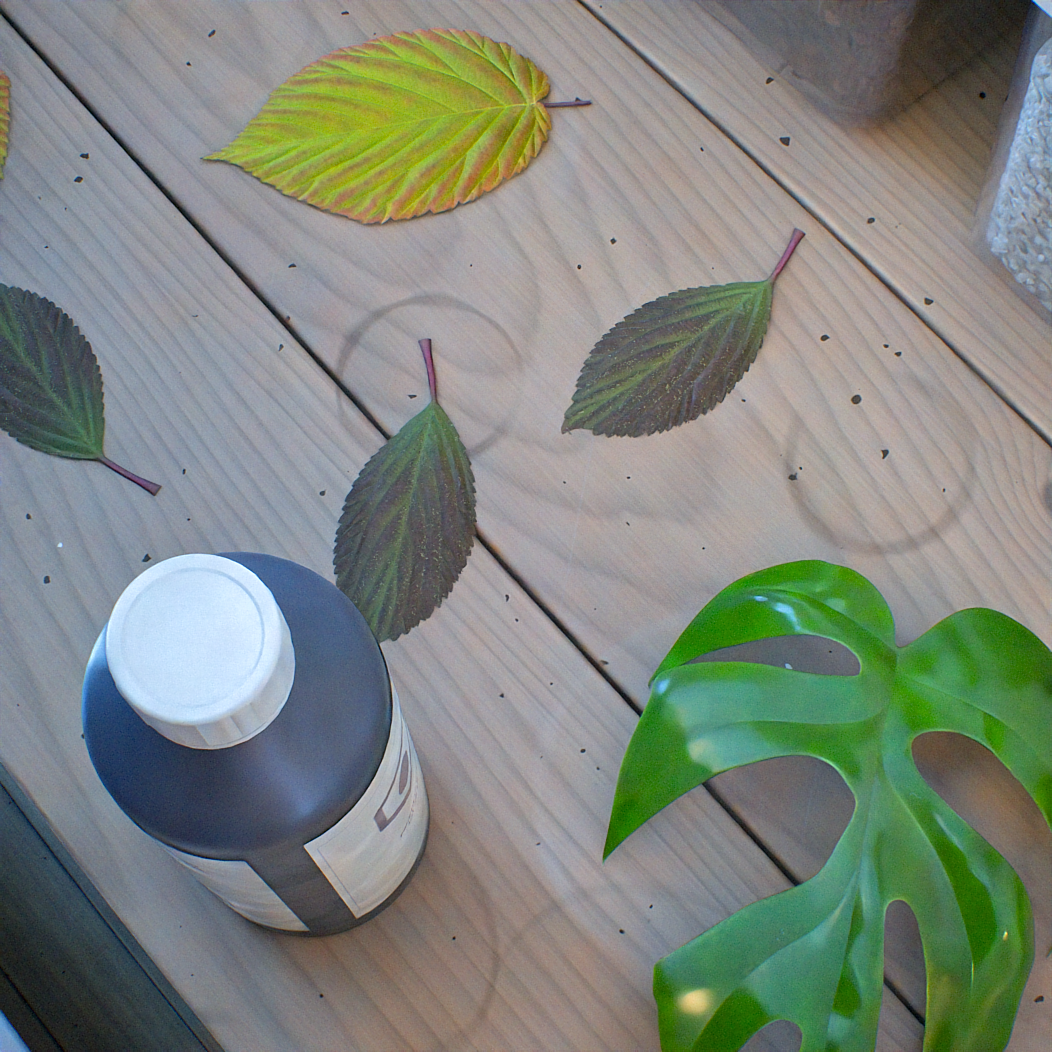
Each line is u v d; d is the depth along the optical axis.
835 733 0.480
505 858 0.504
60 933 1.292
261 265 0.571
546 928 0.497
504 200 0.577
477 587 0.532
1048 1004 0.485
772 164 0.580
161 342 0.563
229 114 0.592
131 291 0.569
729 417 0.549
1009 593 0.527
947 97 0.588
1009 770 0.474
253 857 0.381
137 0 0.610
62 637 0.530
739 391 0.552
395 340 0.561
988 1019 0.467
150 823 0.373
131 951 1.287
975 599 0.527
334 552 0.537
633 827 0.495
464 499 0.540
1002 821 0.503
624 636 0.526
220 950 0.496
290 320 0.564
